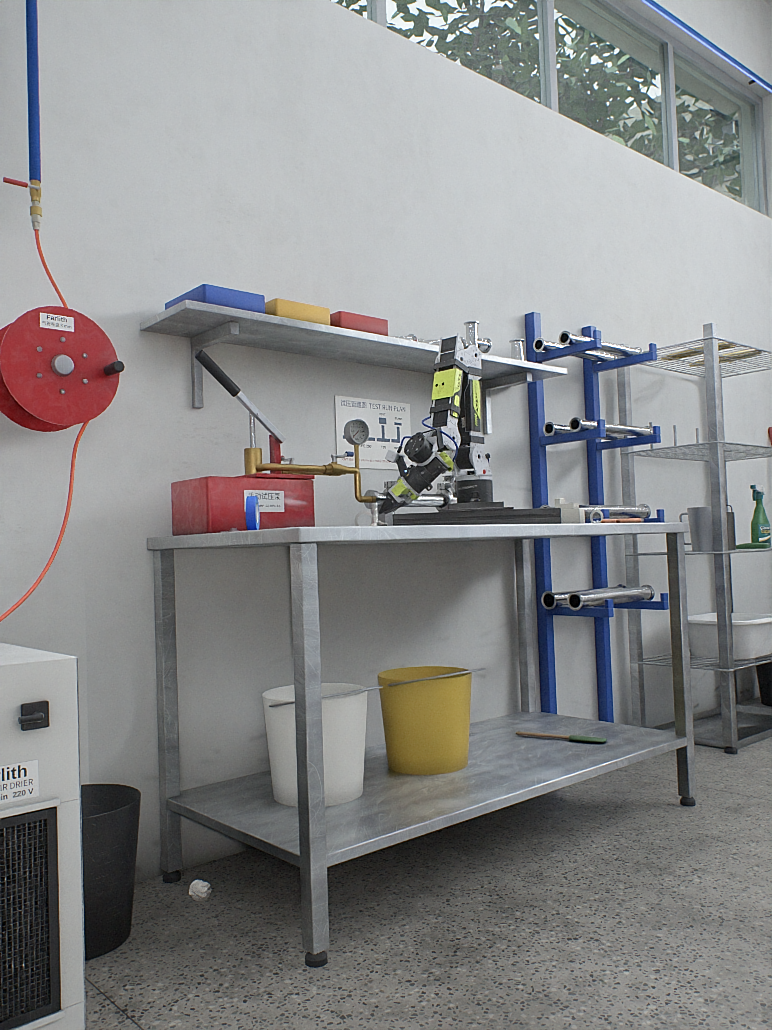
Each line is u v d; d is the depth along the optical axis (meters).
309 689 1.612
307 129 2.485
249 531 1.732
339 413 2.505
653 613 3.546
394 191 2.700
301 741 1.616
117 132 2.098
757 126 4.617
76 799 1.335
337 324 2.250
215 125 2.282
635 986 1.486
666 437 3.681
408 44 2.774
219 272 2.268
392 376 2.655
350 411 2.533
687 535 3.754
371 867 2.084
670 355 3.398
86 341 1.831
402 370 2.684
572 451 3.239
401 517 2.165
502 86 3.076
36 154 1.908
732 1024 1.360
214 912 1.854
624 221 3.551
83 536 1.993
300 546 1.617
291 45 2.462
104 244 2.062
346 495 2.512
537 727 2.672
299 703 1.620
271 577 2.327
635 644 3.341
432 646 2.709
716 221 4.069
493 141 3.028
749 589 4.101
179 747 2.124
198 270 2.227
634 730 2.582
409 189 2.744
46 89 1.988
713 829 2.270
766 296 4.376
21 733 1.286
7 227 1.915
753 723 3.522
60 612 1.949
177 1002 1.486
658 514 3.068
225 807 1.943
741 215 4.240
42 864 1.318
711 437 3.102
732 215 4.178
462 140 2.921
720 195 4.108
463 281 2.889
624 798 2.570
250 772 2.253
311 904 1.593
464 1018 1.404
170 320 2.026
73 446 1.988
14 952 1.296
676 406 3.747
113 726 2.017
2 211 1.909
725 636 3.064
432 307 2.785
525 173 3.137
